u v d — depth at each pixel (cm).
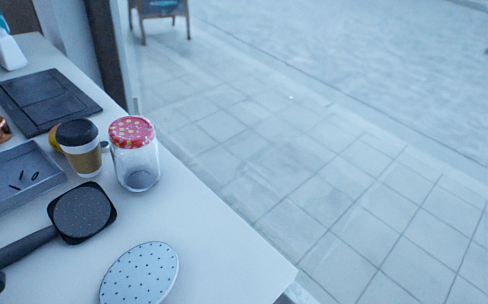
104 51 98.0
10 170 53.6
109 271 41.9
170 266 39.9
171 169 59.1
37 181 52.5
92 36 97.2
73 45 95.2
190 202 53.7
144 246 44.2
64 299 39.5
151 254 42.5
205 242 48.2
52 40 100.6
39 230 44.1
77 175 55.1
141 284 38.7
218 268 45.2
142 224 49.2
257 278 44.8
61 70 81.2
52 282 40.9
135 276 40.1
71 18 90.5
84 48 98.2
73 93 71.9
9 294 39.1
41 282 40.7
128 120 48.8
